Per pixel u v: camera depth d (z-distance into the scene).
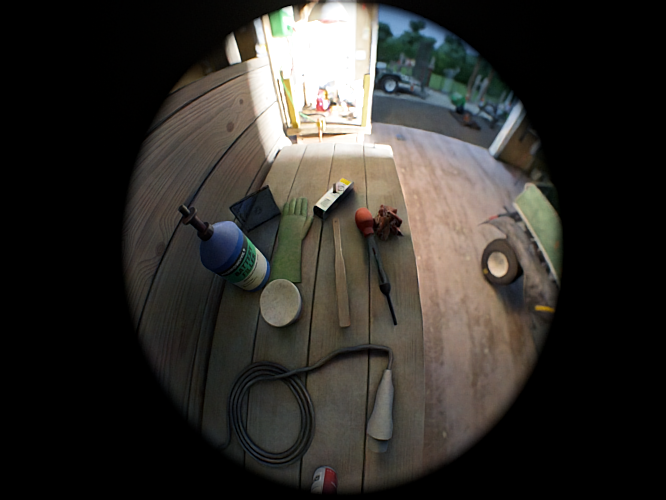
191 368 0.262
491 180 2.054
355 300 0.401
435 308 1.173
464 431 0.679
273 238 0.489
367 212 0.460
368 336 0.361
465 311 1.138
